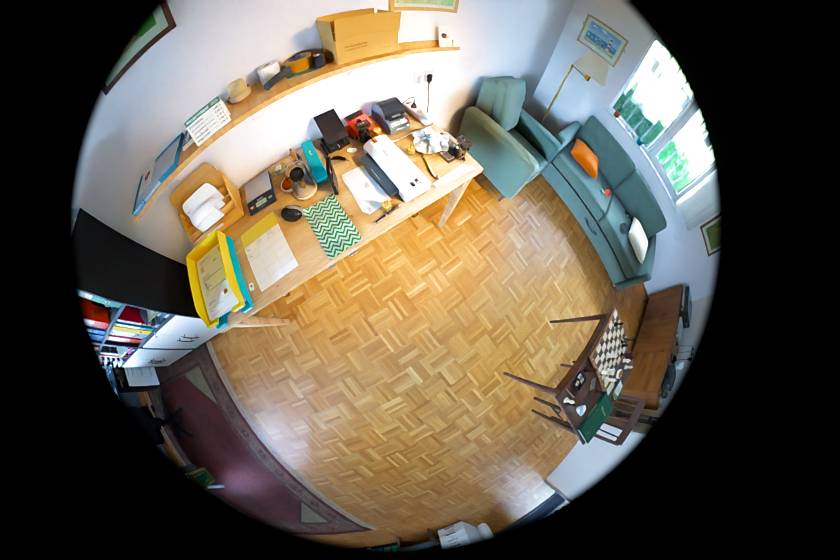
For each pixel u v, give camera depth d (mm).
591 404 452
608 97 1041
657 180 863
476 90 1404
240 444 698
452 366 1215
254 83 546
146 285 462
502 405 1045
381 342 1287
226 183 736
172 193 552
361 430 979
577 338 1217
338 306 1377
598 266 1496
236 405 906
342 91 863
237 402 931
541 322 1316
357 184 888
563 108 1703
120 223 332
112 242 273
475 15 704
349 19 400
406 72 955
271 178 906
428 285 1455
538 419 924
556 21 822
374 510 499
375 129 979
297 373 1146
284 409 992
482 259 1535
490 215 1687
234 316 638
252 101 484
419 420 1031
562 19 794
